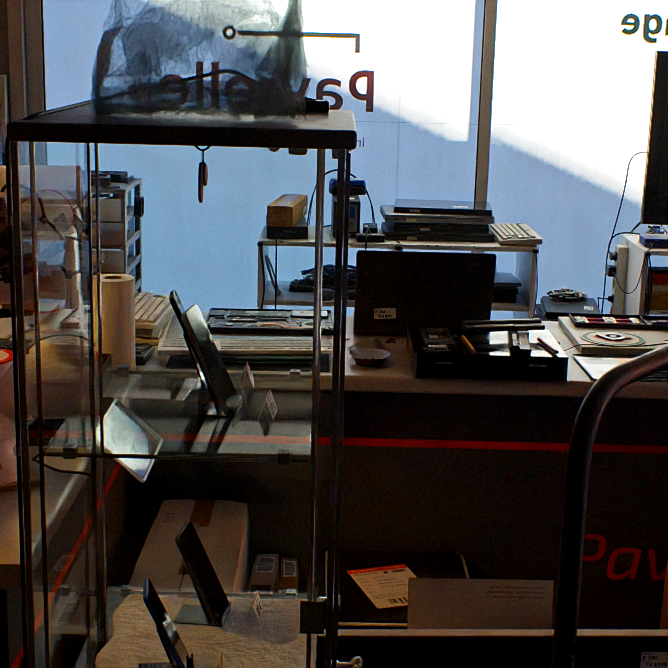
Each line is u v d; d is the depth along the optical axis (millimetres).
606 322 3425
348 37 4735
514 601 2561
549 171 4900
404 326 3303
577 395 2927
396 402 3006
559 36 4778
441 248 4461
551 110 4844
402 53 4748
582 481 1536
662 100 4503
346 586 2868
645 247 4525
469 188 4868
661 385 2921
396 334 3316
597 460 3038
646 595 3121
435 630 2137
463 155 4838
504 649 2130
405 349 3183
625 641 2139
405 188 4869
